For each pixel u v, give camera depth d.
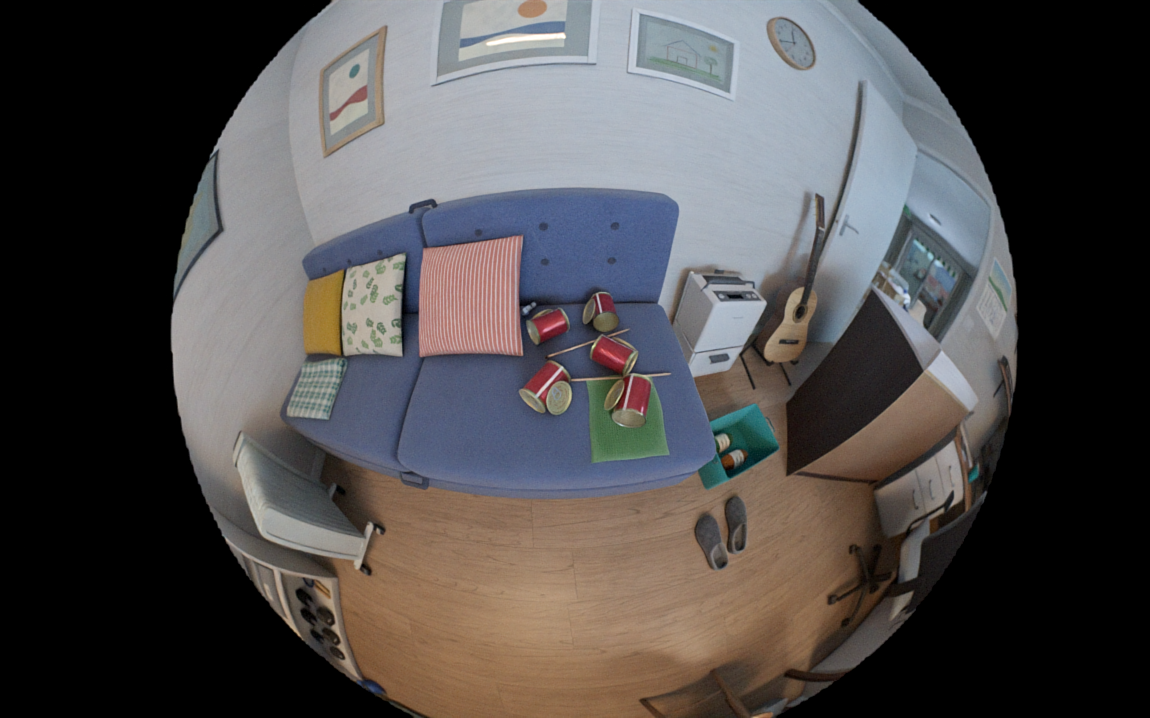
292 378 0.536
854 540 0.413
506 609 0.439
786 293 1.004
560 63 0.458
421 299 0.701
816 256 0.853
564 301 1.010
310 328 0.601
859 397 0.536
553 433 0.611
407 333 0.820
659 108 0.615
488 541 0.649
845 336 0.725
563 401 0.659
